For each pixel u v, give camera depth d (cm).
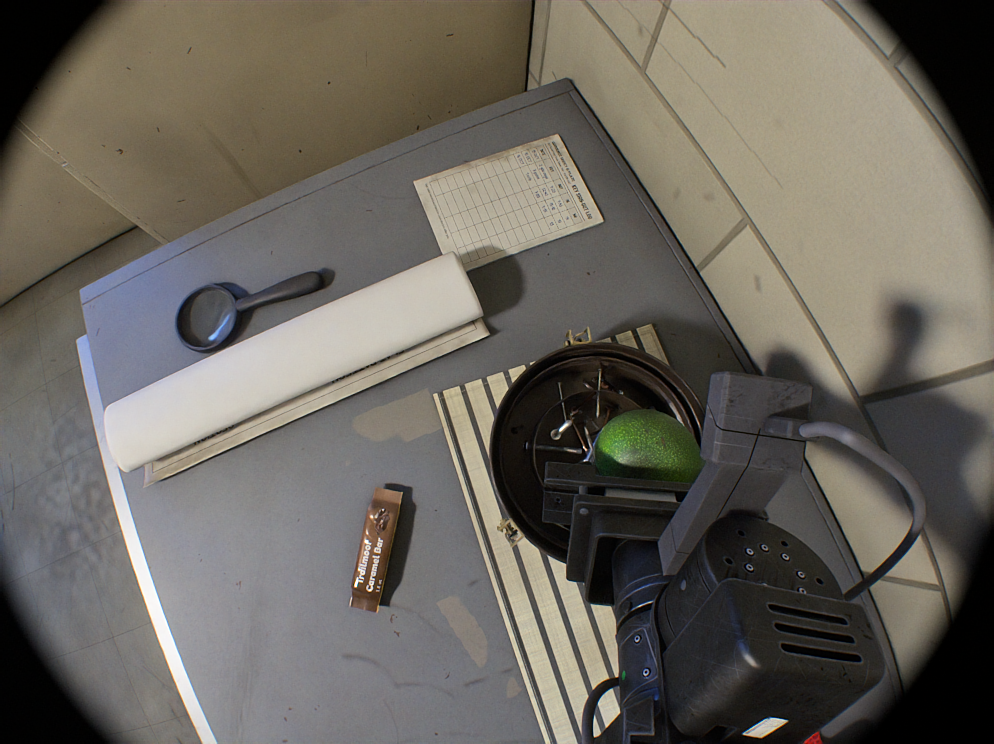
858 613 13.6
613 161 58.4
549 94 61.0
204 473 50.1
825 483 48.4
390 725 44.2
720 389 17.3
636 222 56.4
